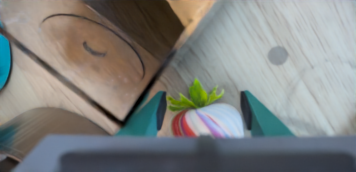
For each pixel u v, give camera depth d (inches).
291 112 7.10
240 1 6.43
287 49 6.56
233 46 6.85
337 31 6.13
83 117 8.64
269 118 5.29
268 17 6.41
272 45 6.62
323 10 6.05
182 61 7.31
